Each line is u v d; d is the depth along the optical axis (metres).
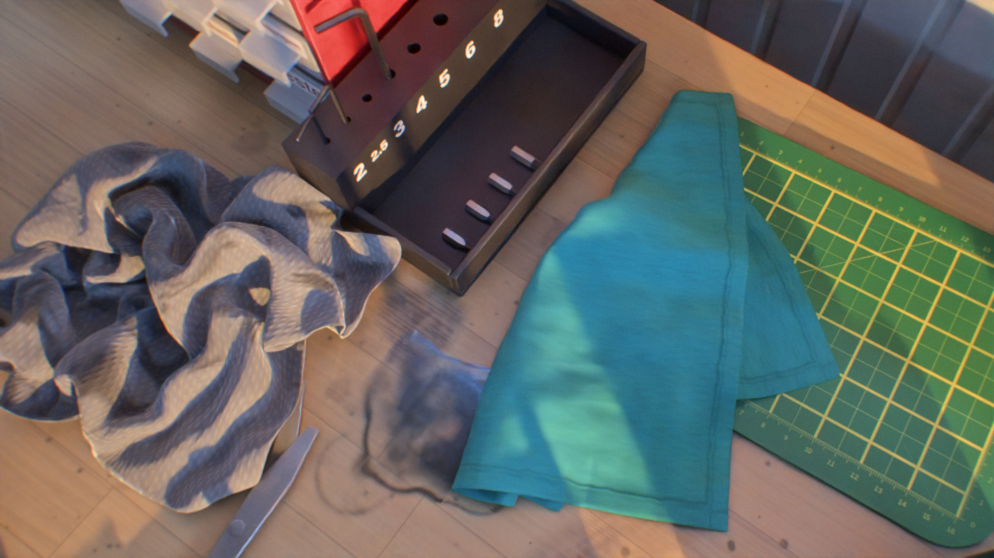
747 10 0.781
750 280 0.509
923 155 0.548
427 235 0.519
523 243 0.524
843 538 0.458
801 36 0.767
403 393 0.487
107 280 0.488
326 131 0.481
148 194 0.496
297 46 0.485
